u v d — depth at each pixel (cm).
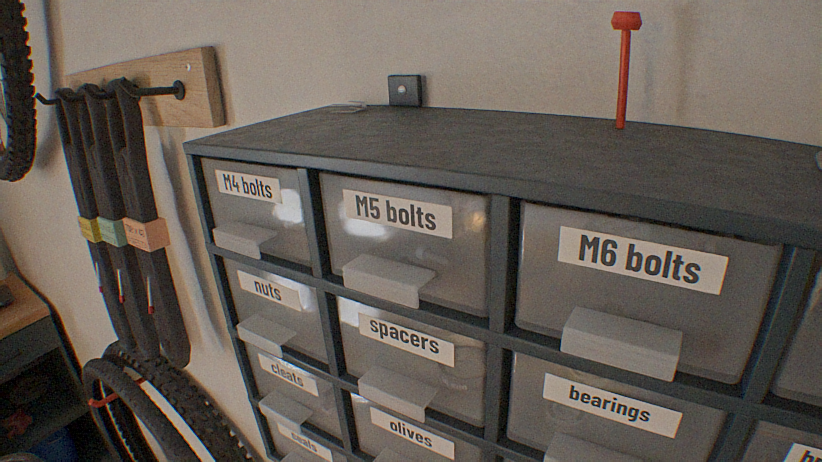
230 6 44.0
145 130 62.5
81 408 163.4
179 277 73.4
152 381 85.9
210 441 80.6
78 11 63.0
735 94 24.3
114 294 77.7
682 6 24.0
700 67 24.8
